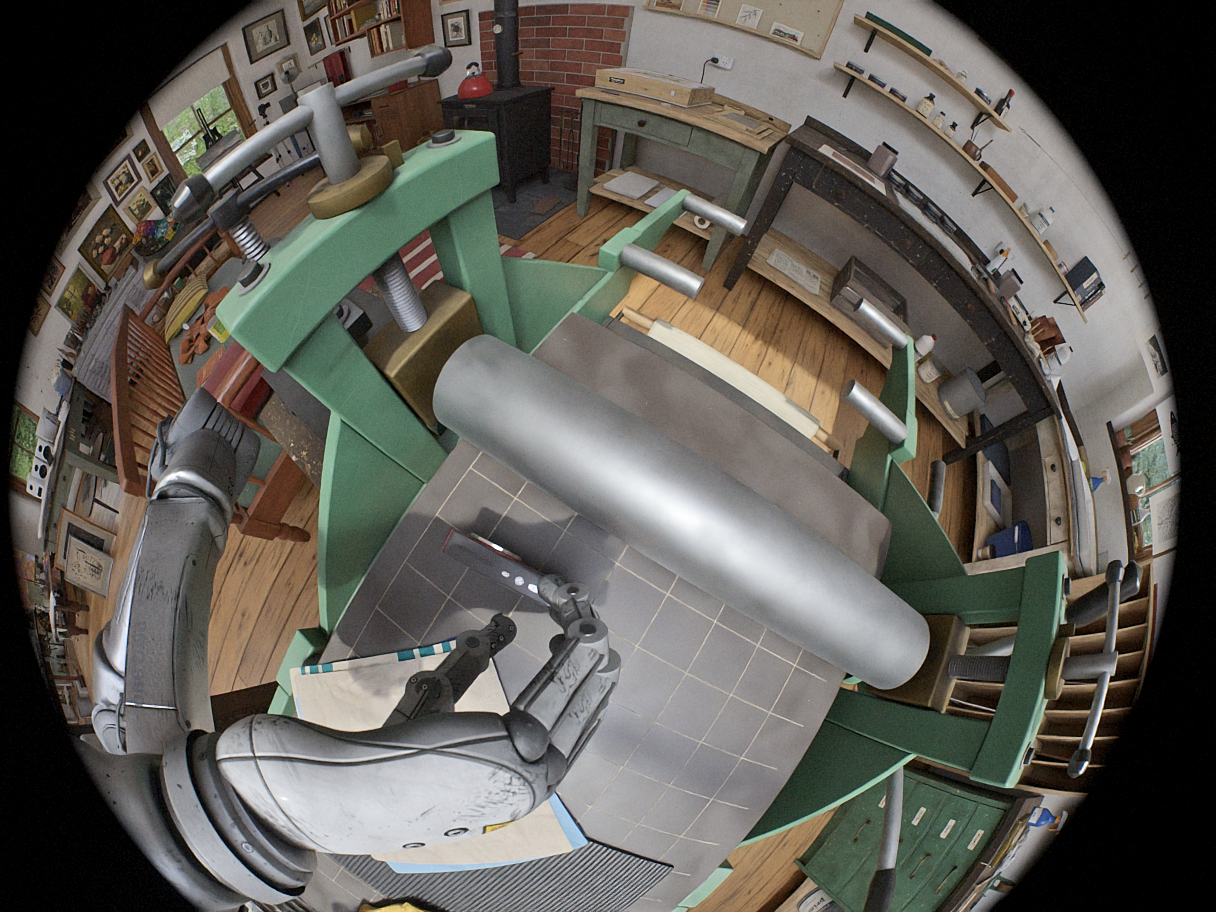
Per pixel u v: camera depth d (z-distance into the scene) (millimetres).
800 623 194
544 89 1062
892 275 1282
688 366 526
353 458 218
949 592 200
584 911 157
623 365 328
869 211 775
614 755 226
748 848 783
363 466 233
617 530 218
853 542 294
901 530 319
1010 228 482
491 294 248
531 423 207
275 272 89
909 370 419
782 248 1440
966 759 86
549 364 322
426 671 132
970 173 466
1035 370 582
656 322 611
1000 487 1155
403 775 59
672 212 487
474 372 212
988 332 722
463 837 68
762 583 193
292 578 981
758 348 1436
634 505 202
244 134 995
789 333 1494
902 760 145
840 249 1392
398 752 64
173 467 116
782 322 1512
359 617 240
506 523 276
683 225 1403
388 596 249
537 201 1652
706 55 770
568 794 211
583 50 919
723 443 313
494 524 275
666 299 1472
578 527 280
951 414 1224
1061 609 72
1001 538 928
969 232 716
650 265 417
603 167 1694
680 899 168
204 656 94
